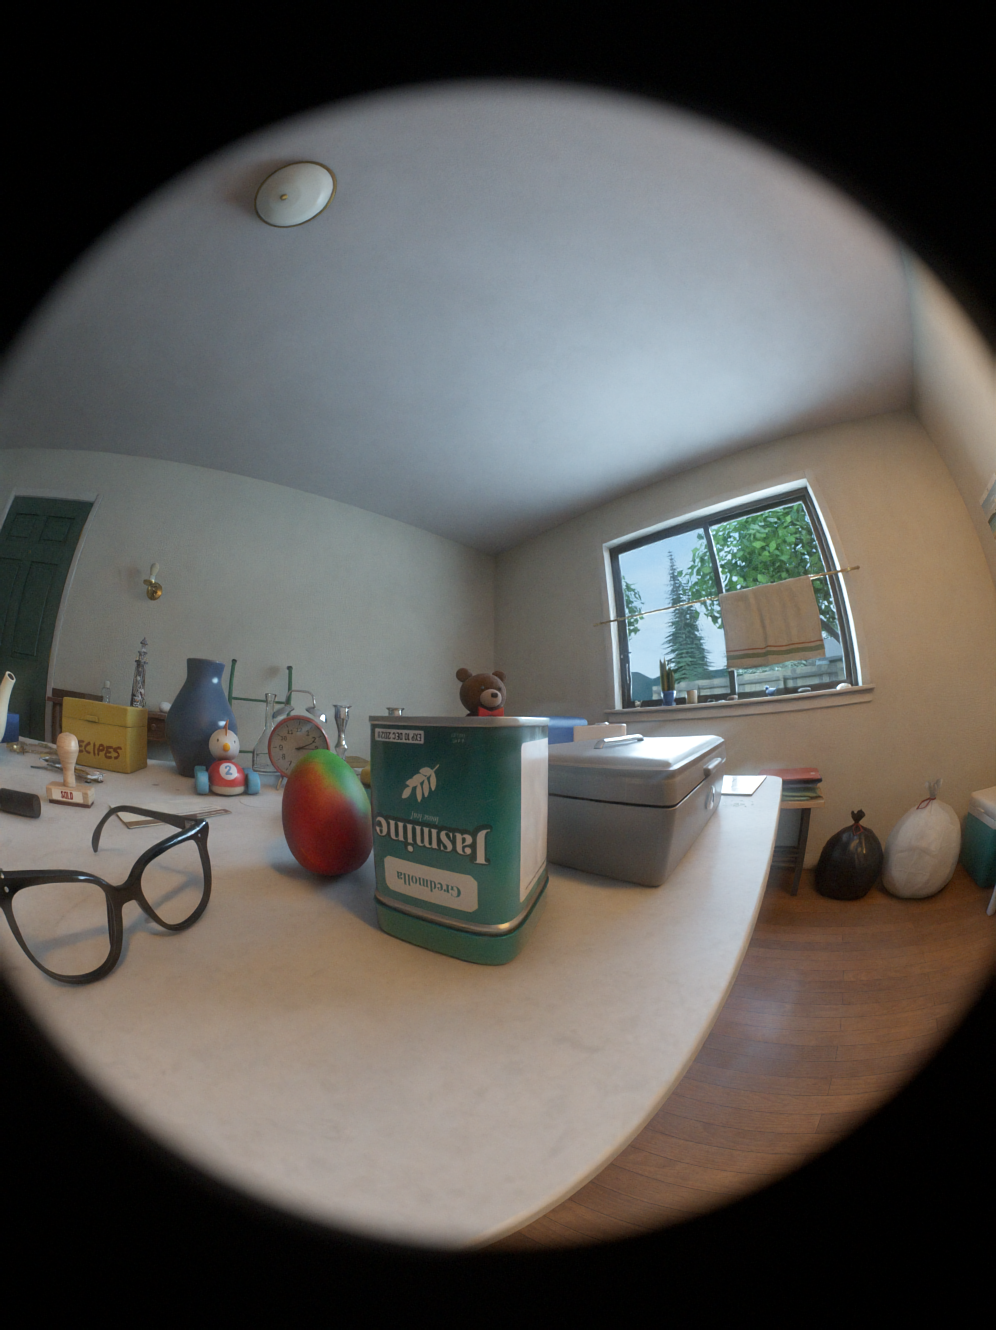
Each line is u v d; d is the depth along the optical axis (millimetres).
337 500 2169
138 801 203
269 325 719
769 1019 325
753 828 235
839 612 1164
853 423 846
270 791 391
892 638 851
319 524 2075
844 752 1013
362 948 114
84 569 892
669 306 727
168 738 345
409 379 1230
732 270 432
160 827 173
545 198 332
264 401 1146
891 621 855
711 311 678
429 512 2442
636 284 663
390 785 141
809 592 1173
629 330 905
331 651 2077
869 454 820
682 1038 52
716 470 1626
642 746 289
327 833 170
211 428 1178
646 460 1769
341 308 759
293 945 102
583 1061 52
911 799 651
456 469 1961
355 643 2201
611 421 1494
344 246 462
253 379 981
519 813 132
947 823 338
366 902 159
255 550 1754
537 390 1329
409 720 142
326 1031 57
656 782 182
